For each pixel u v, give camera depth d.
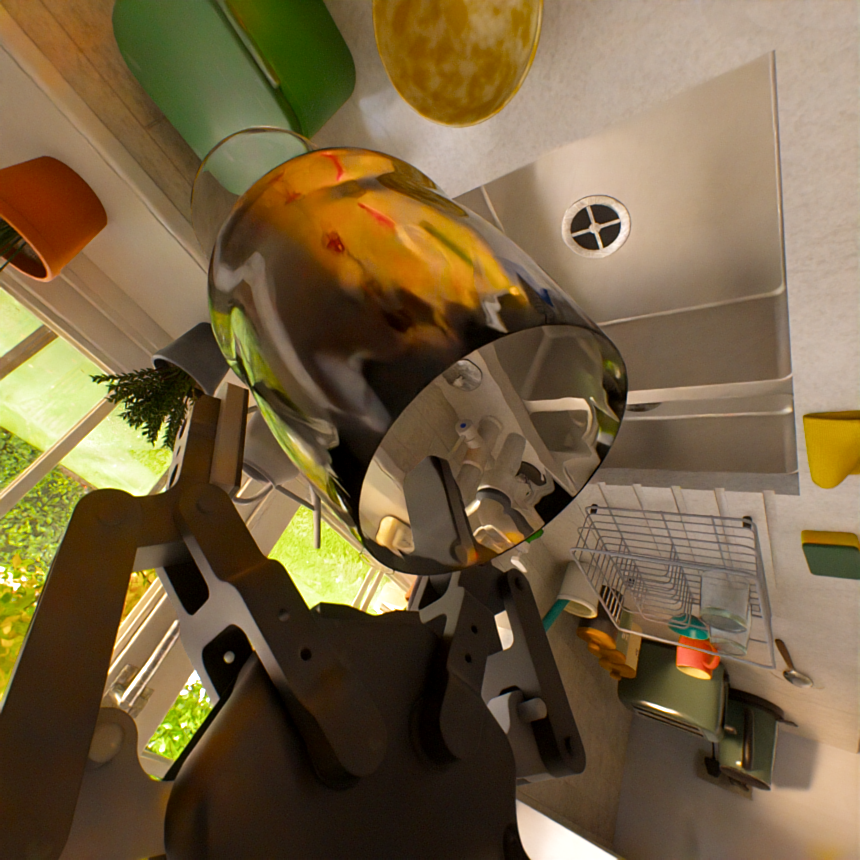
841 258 0.436
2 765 0.061
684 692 1.247
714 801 1.461
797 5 0.329
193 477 0.109
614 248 0.748
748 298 0.717
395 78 0.424
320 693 0.086
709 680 1.240
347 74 0.475
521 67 0.395
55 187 0.479
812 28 0.335
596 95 0.419
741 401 0.800
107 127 0.463
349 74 0.479
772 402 0.775
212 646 0.105
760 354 0.642
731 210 0.638
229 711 0.084
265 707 0.085
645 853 1.465
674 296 0.768
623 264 0.763
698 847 1.415
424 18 0.416
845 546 0.691
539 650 0.143
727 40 0.358
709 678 1.160
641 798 1.554
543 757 0.126
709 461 0.798
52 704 0.067
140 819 0.071
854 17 0.320
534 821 0.969
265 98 0.390
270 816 0.076
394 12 0.403
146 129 0.490
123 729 0.070
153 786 0.074
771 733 1.319
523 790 1.074
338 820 0.082
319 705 0.084
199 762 0.076
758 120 0.555
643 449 0.886
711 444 0.816
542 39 0.405
